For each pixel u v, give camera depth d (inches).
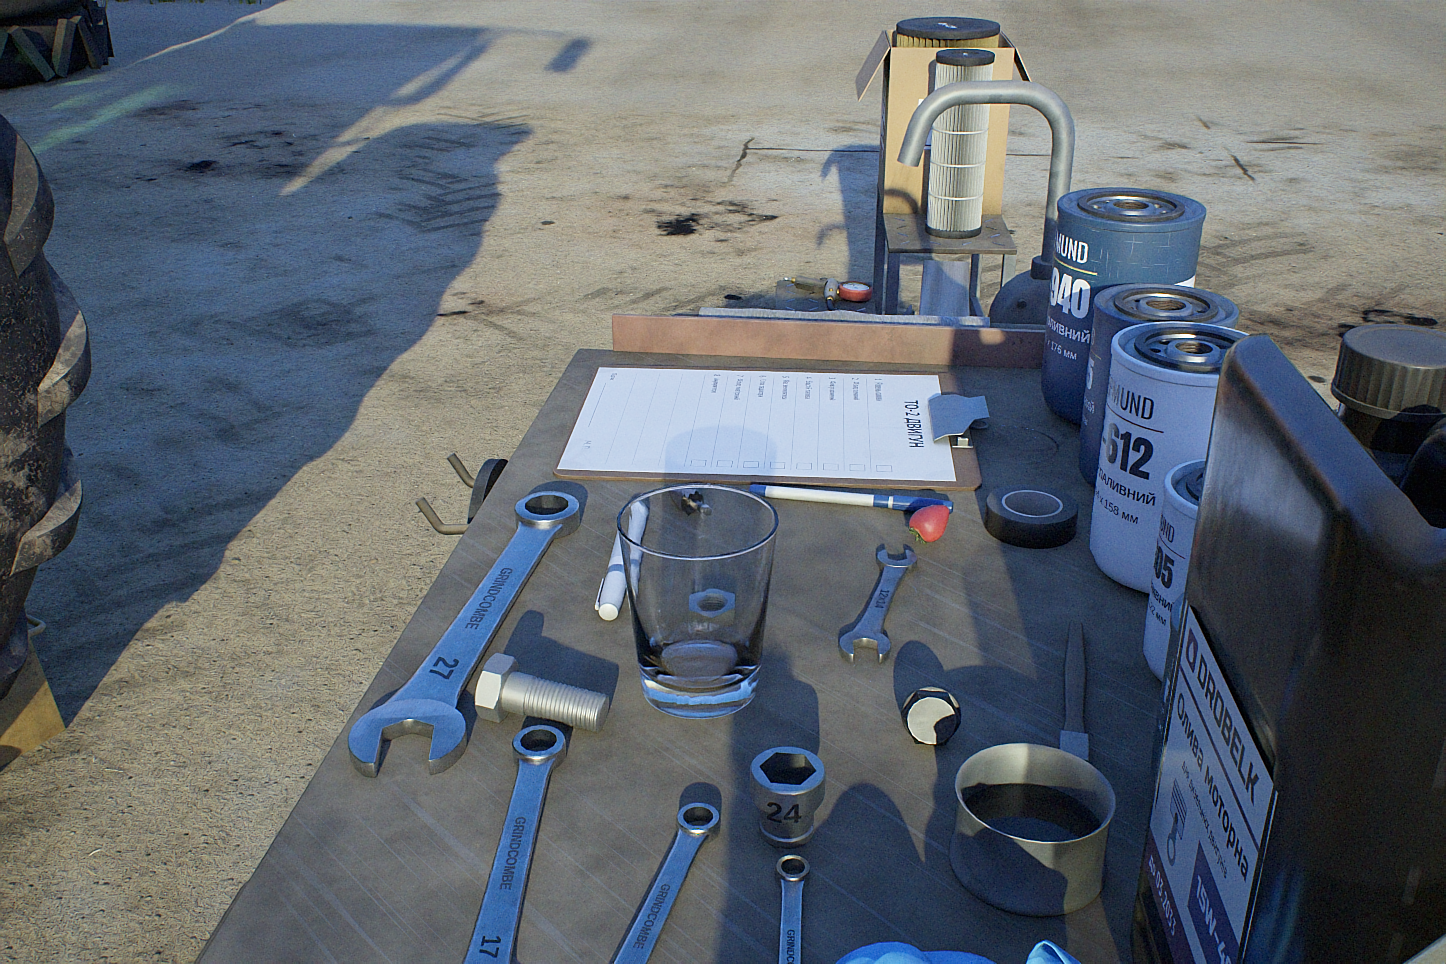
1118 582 35.98
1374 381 18.86
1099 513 35.32
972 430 44.65
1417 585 14.40
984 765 26.88
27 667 85.78
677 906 25.56
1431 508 18.01
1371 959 16.20
